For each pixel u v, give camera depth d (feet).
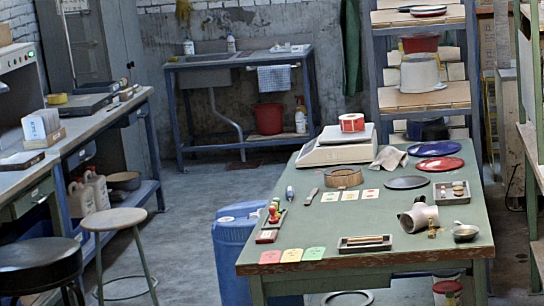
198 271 17.496
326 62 25.485
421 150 13.326
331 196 11.699
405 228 10.214
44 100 18.917
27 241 11.849
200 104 25.728
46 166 14.523
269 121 24.599
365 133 13.202
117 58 21.408
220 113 25.798
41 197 14.351
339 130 13.506
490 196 20.585
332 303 13.736
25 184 13.746
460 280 14.210
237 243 12.972
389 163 12.746
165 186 23.372
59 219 15.106
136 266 18.004
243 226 12.905
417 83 15.767
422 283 14.208
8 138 16.377
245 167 24.625
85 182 18.471
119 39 21.644
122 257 18.557
